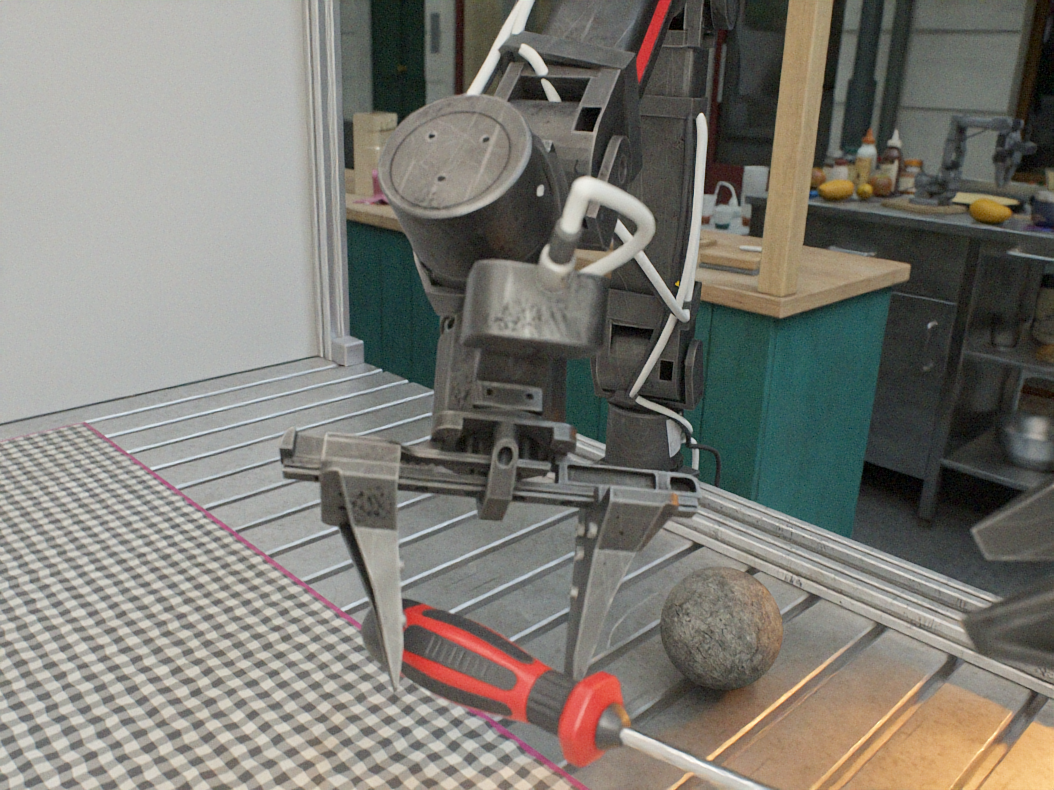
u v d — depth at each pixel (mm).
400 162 361
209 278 1005
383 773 467
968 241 2447
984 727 514
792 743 498
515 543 700
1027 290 2875
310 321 1109
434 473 376
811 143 1324
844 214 2650
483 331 306
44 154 857
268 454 843
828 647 583
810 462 1620
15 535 685
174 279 977
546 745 492
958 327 2511
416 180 355
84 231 901
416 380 2082
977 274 2450
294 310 1090
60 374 920
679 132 634
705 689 540
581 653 348
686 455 1577
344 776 464
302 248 1076
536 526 729
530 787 461
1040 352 2478
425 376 2055
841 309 1553
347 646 569
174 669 541
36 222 868
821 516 1714
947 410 2582
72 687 522
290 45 1000
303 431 897
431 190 350
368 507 346
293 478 371
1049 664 216
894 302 2624
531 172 353
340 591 629
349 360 1090
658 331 668
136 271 947
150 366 984
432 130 366
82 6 847
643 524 360
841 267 1609
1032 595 214
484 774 469
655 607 622
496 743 491
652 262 669
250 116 989
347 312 1107
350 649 566
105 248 919
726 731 506
